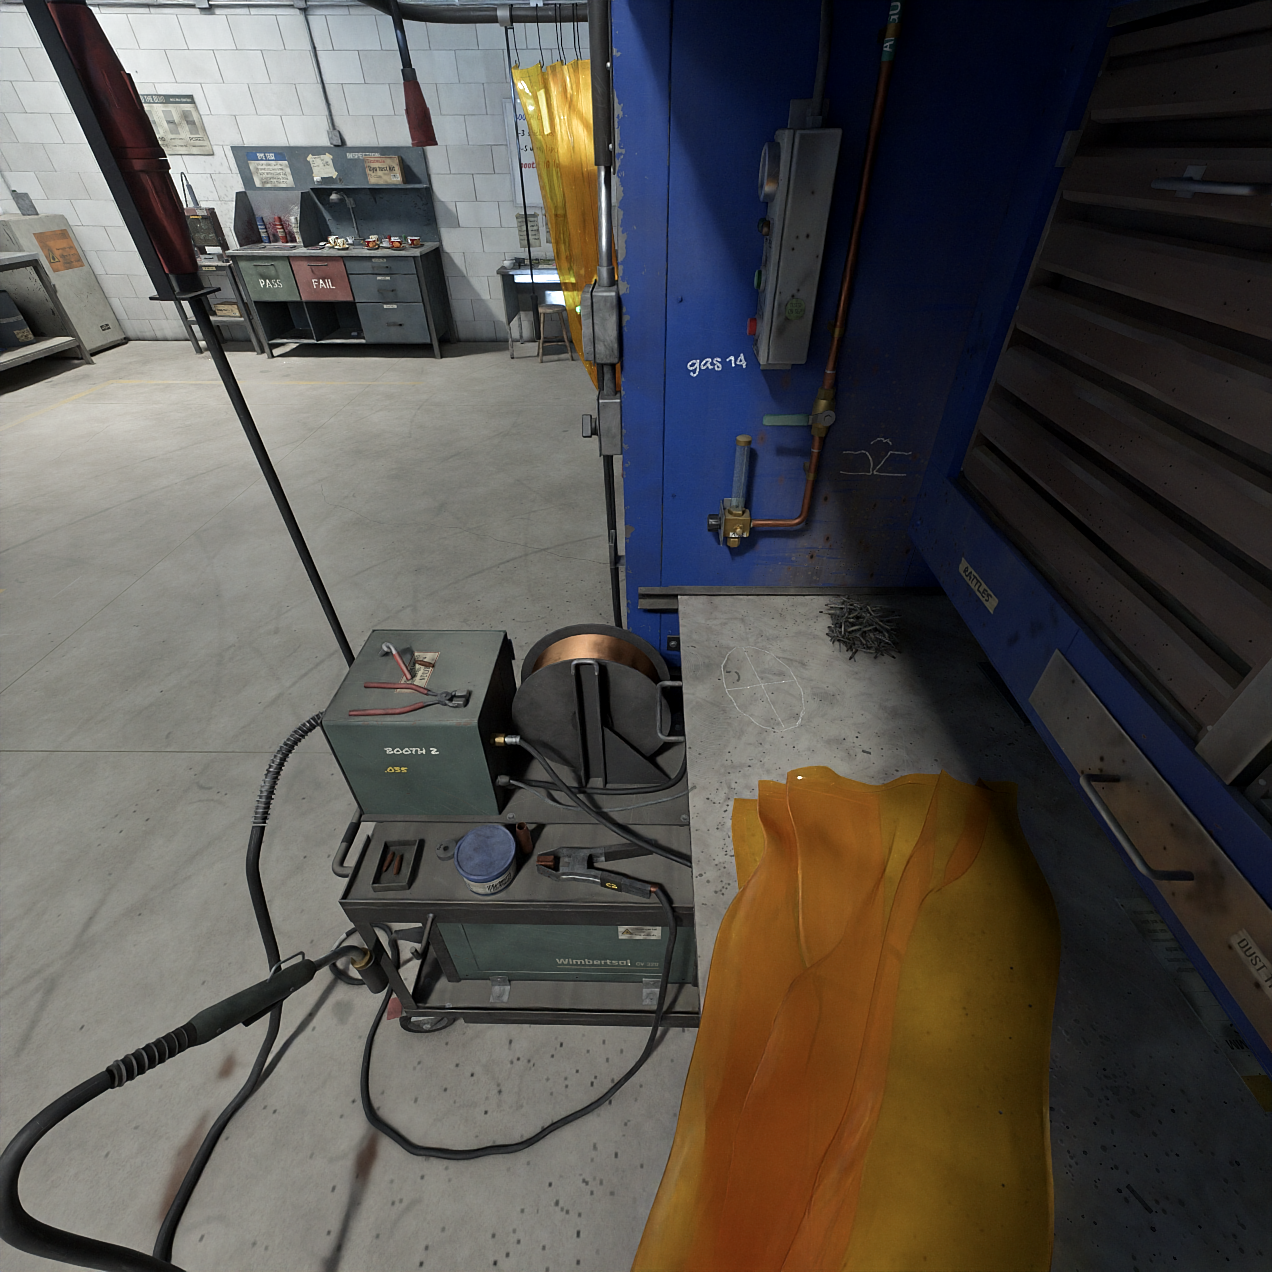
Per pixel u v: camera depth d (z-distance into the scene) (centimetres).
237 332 662.0
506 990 138.6
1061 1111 60.1
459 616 275.7
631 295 95.3
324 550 322.1
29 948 163.8
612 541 128.9
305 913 169.7
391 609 280.4
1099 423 71.2
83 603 286.5
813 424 101.8
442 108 544.0
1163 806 59.6
